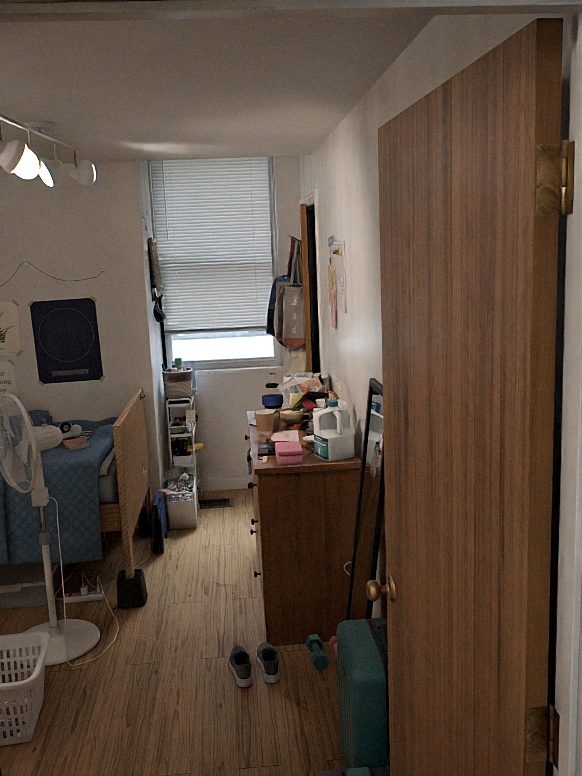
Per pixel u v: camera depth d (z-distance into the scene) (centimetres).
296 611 335.5
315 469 322.1
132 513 393.7
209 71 234.3
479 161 111.3
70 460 380.7
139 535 476.1
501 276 105.8
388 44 211.5
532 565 103.4
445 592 141.5
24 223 452.3
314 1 80.8
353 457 329.0
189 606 379.2
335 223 372.3
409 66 213.4
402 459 167.2
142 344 471.5
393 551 181.3
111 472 383.3
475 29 157.9
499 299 107.0
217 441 556.9
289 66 232.2
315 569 332.7
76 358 469.2
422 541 155.1
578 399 91.8
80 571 426.9
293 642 338.0
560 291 124.6
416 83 206.9
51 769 262.4
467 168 116.3
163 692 305.7
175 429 511.8
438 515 142.8
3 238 452.7
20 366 467.2
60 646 338.6
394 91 233.1
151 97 269.5
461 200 119.8
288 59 223.6
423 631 158.7
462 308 122.5
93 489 368.4
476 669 126.7
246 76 243.1
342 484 326.7
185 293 538.4
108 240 458.4
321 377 414.2
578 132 88.0
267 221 534.6
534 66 91.7
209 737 276.2
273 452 337.9
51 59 212.5
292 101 287.6
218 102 283.6
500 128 103.0
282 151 433.5
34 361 467.4
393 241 163.2
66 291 461.6
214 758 264.6
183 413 550.8
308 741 271.6
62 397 472.9
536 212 94.6
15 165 269.6
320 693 300.5
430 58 192.1
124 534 376.7
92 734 280.7
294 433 375.9
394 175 159.0
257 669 319.6
